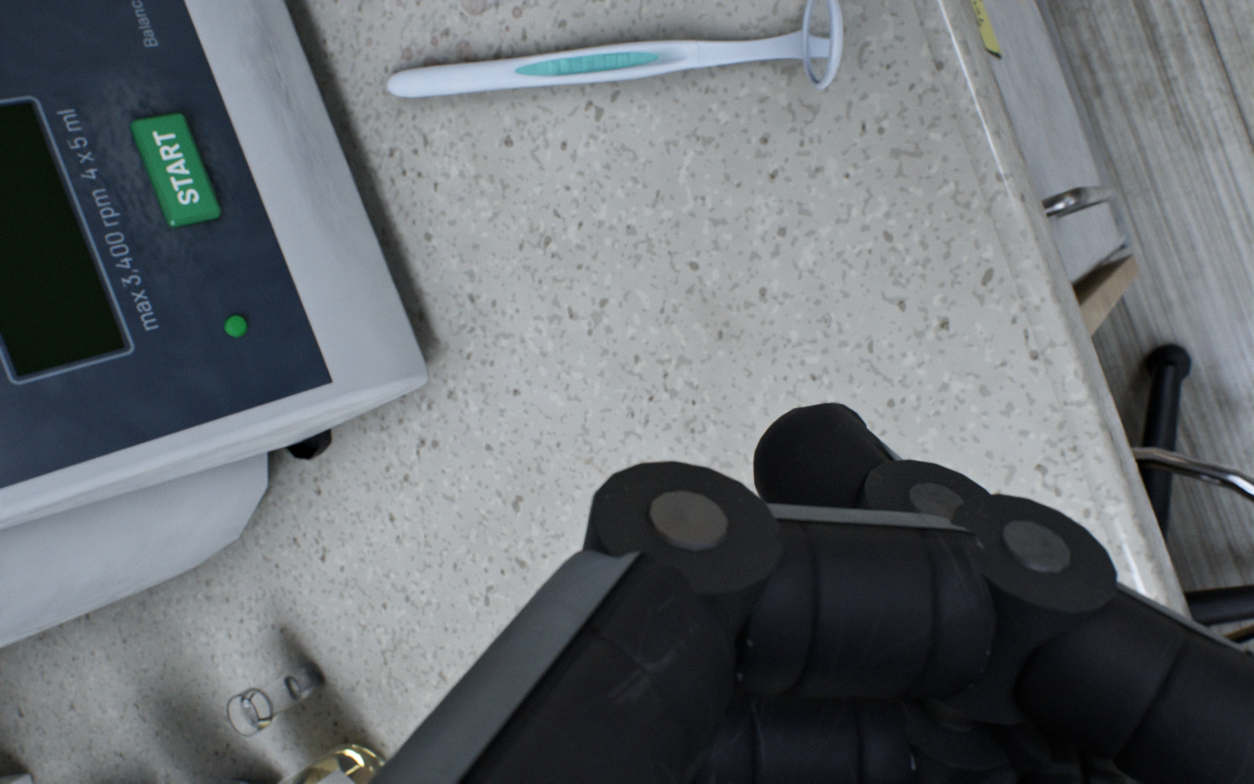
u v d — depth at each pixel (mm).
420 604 415
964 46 293
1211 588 1134
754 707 111
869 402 321
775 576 95
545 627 84
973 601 98
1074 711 98
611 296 354
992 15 640
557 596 88
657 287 345
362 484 418
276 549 446
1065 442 298
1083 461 296
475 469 392
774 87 317
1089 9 1089
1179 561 1143
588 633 83
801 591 95
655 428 355
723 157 328
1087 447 295
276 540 445
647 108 336
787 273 325
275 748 468
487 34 357
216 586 467
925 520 104
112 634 506
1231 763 92
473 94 364
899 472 146
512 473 384
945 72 294
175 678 490
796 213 320
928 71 296
